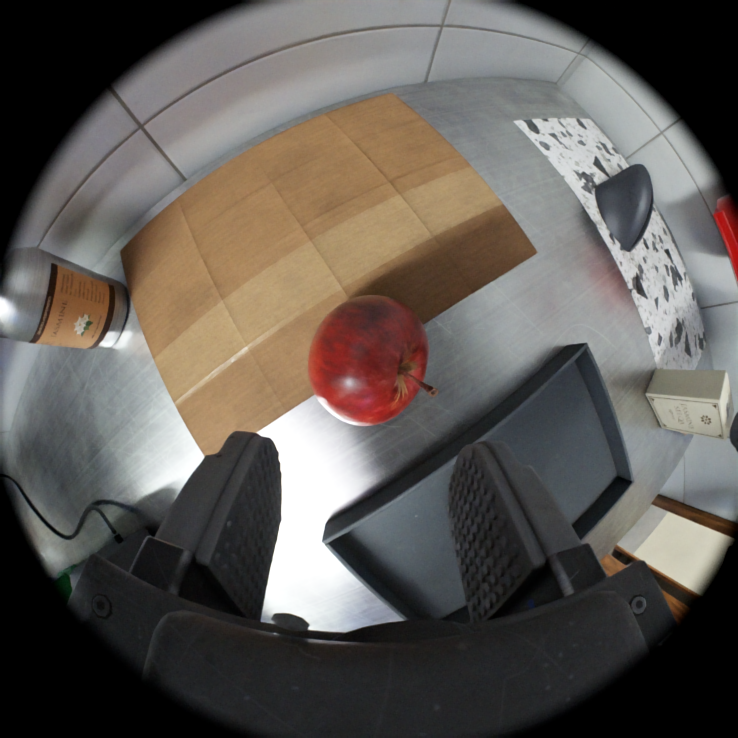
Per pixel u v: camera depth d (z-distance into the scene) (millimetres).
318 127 218
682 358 253
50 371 194
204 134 174
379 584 209
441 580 222
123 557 146
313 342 168
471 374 229
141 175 163
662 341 248
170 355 208
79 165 87
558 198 238
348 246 219
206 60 90
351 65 174
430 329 227
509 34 138
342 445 221
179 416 212
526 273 233
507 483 62
